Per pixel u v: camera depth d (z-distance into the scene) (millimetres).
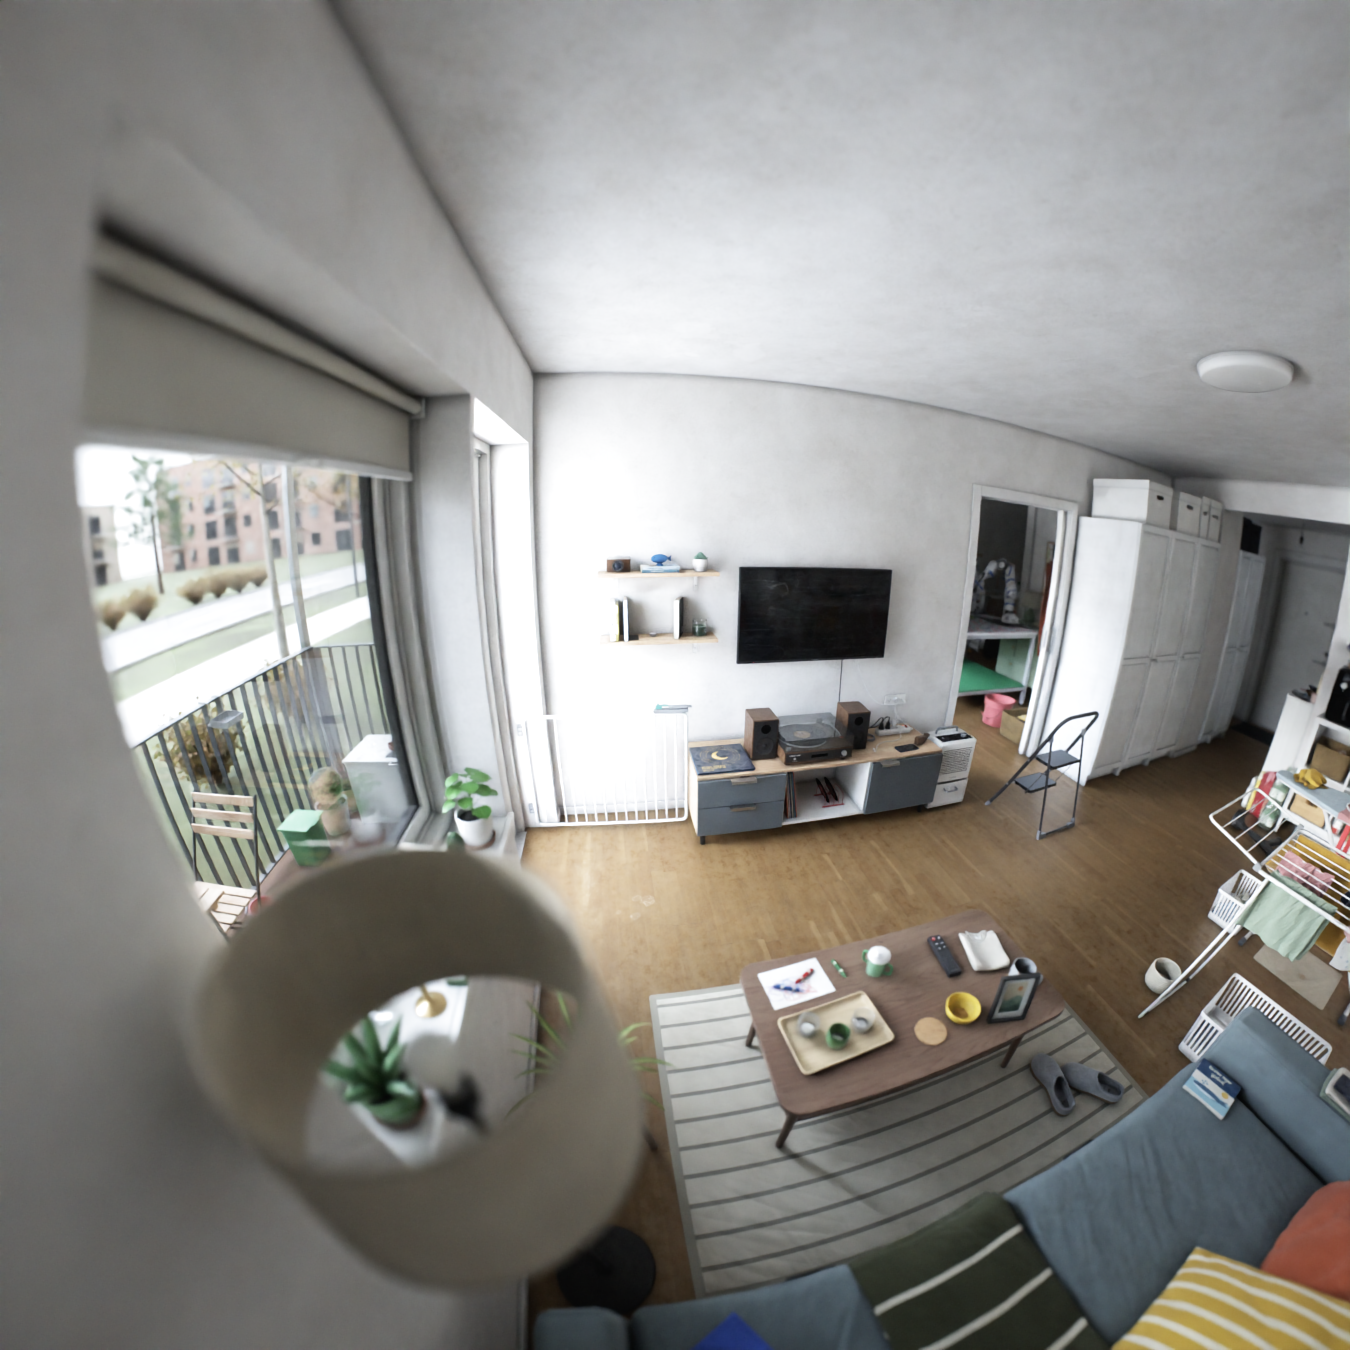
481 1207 177
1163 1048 1084
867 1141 1076
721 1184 971
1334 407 894
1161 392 1507
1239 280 601
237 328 437
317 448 751
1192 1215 390
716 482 2582
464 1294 406
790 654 2861
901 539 2865
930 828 2793
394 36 300
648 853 2628
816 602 2800
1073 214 658
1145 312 946
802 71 453
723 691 2928
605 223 954
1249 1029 655
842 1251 736
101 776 204
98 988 153
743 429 2523
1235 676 3338
